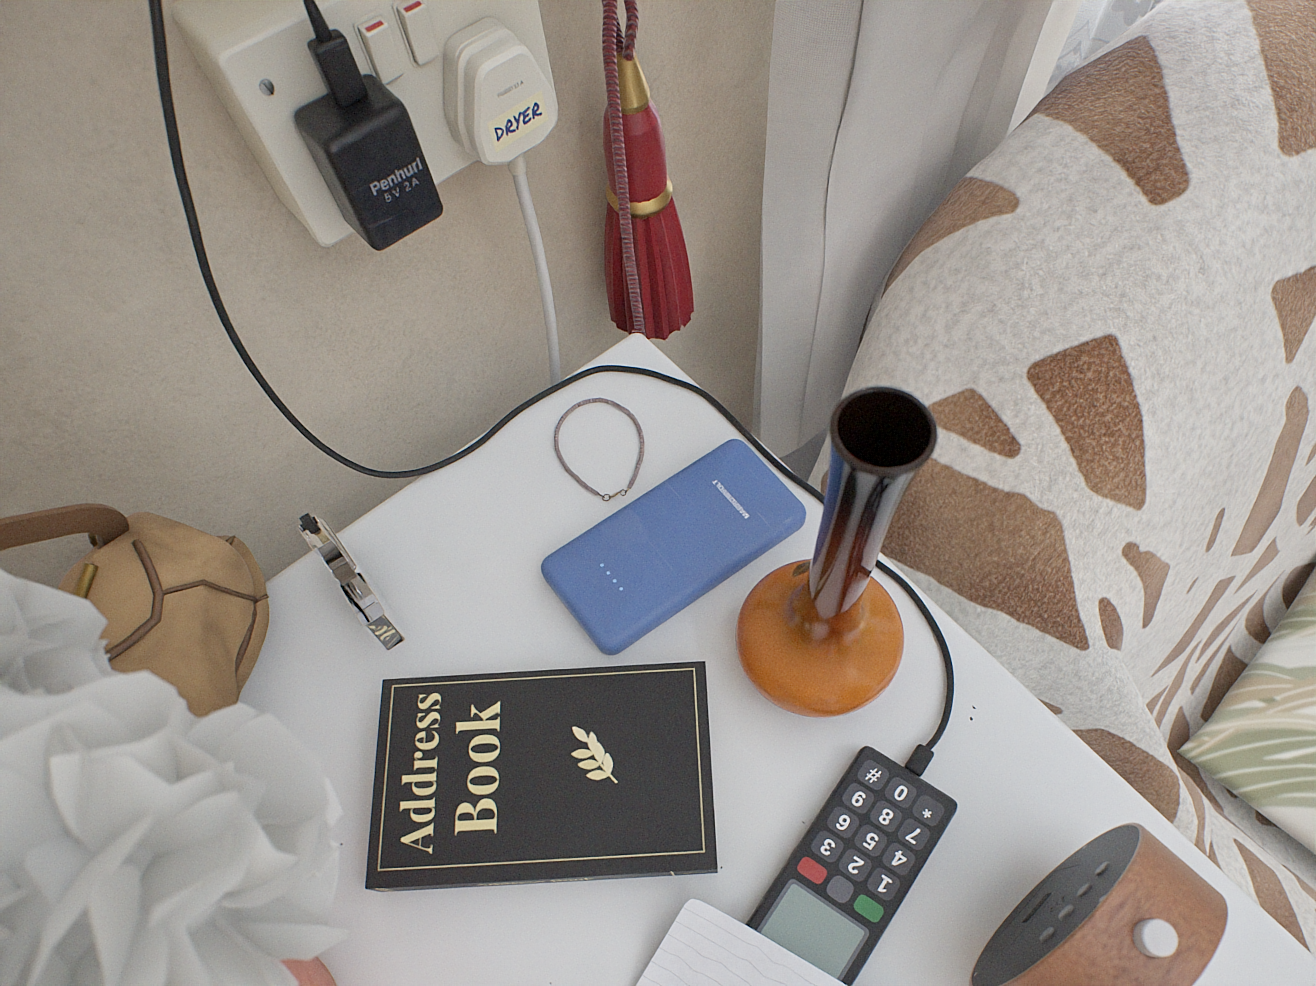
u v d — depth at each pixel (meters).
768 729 0.405
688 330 0.685
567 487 0.454
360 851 0.385
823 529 0.287
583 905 0.376
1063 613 0.526
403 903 0.376
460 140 0.373
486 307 0.517
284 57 0.310
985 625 0.554
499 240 0.485
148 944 0.173
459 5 0.339
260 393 0.451
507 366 0.569
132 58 0.310
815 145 0.454
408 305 0.475
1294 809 0.763
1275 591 0.898
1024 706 0.408
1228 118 0.431
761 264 0.552
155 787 0.182
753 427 0.722
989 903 0.375
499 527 0.445
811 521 0.446
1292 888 0.685
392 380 0.508
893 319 0.513
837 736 0.403
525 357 0.575
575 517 0.447
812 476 0.652
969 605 0.550
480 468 0.459
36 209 0.324
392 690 0.393
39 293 0.346
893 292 0.521
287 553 0.556
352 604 0.391
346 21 0.316
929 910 0.374
